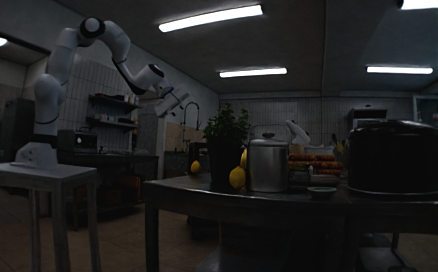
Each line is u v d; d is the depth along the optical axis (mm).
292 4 2487
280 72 4800
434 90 4176
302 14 2674
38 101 745
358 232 539
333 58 3515
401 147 540
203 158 4940
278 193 722
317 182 851
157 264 806
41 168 742
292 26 3013
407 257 1557
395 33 2611
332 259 555
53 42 2330
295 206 611
